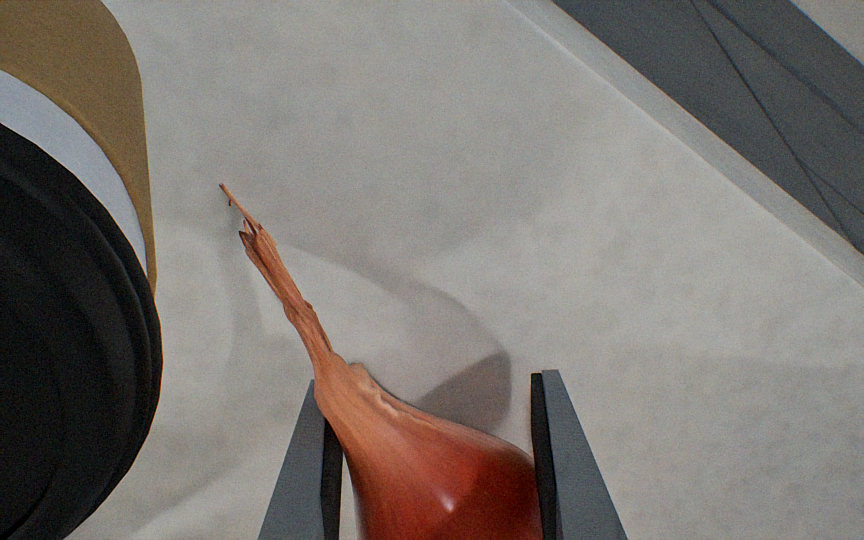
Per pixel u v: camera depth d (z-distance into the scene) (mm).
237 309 285
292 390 295
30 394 167
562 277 287
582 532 243
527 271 286
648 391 301
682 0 636
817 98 721
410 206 277
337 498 266
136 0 255
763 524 319
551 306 290
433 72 265
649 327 294
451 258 283
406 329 290
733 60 603
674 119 287
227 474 304
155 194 273
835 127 680
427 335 291
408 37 261
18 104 176
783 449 310
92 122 188
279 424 299
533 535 270
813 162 542
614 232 283
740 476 313
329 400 259
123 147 195
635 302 291
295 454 263
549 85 268
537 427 268
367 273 283
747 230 285
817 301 293
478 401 299
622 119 272
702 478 312
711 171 278
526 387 298
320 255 281
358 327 289
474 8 260
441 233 280
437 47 263
